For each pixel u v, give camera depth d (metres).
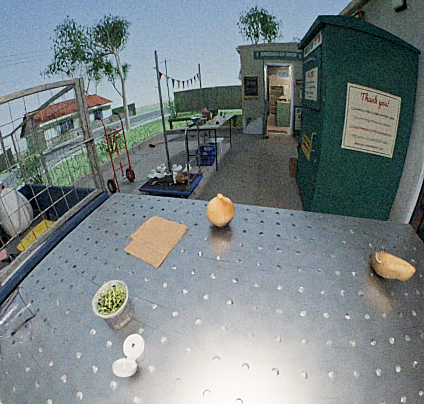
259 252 0.430
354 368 0.182
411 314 0.197
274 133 5.845
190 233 0.515
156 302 0.345
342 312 0.266
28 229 1.344
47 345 0.243
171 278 0.393
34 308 0.306
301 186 2.265
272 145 4.598
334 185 1.529
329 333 0.244
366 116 1.135
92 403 0.181
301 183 2.273
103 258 0.454
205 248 0.462
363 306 0.259
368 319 0.235
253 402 0.190
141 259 0.444
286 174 3.042
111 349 0.262
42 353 0.226
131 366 0.223
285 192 2.537
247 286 0.358
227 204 0.490
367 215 1.494
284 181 2.826
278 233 0.476
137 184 3.250
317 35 1.197
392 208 1.348
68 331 0.278
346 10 1.598
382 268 0.277
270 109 9.880
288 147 4.404
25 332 0.251
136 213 0.628
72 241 0.522
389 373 0.146
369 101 1.068
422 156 0.851
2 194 1.120
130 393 0.205
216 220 0.485
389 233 0.392
